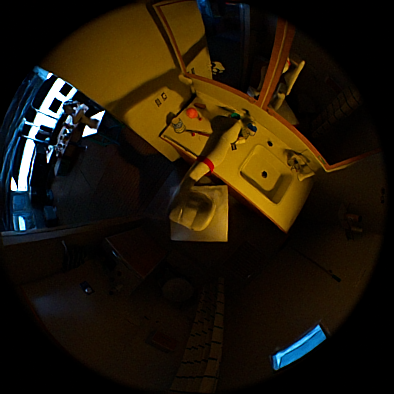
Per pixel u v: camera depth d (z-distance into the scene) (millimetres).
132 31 155
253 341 531
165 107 783
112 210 2024
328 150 288
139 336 644
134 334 639
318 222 995
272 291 1003
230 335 833
